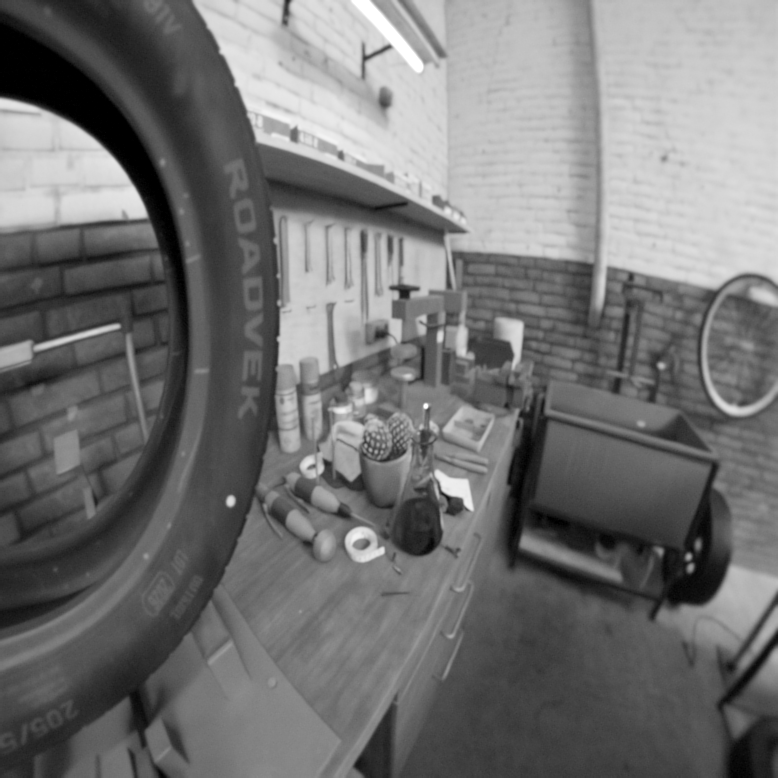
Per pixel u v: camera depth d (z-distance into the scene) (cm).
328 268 100.5
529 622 116.1
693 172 89.6
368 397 109.7
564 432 117.3
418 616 38.6
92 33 9.5
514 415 101.1
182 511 23.6
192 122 17.9
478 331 195.5
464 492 64.7
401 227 138.3
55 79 13.2
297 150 57.7
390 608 39.9
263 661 29.6
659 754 48.9
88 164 33.1
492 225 173.7
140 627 17.7
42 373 31.5
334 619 37.7
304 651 32.8
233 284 25.0
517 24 126.7
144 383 53.2
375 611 39.4
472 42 147.3
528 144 146.9
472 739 75.6
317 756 21.0
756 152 63.3
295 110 76.3
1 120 17.4
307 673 30.1
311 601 40.1
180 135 18.0
